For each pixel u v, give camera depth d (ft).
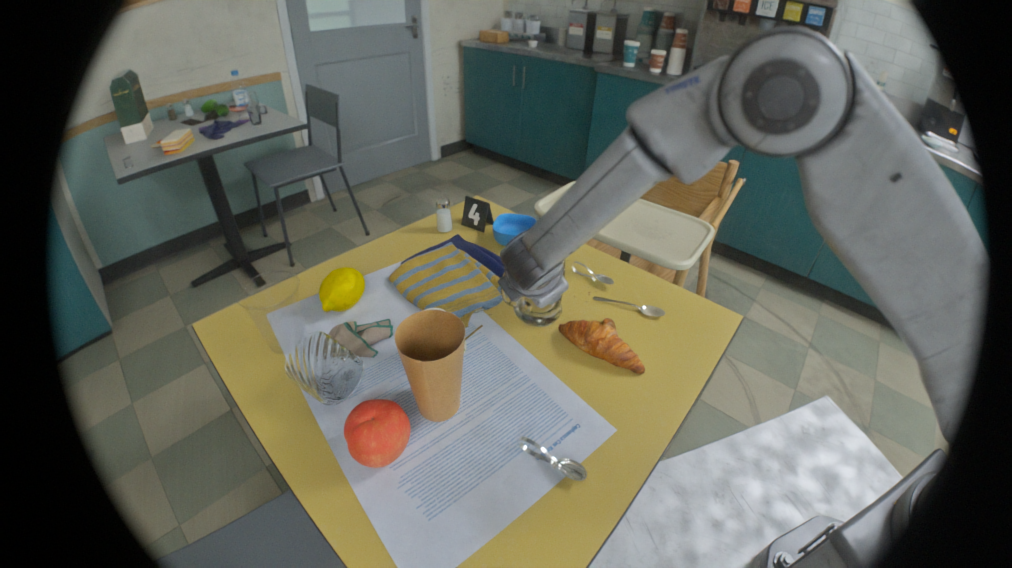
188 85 6.120
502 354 2.234
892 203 0.633
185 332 5.445
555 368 2.171
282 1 6.645
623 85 7.291
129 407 4.334
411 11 8.695
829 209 0.701
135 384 4.621
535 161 9.863
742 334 5.907
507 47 8.911
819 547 1.033
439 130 10.726
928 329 0.675
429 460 1.721
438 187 9.604
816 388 5.076
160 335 5.354
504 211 3.599
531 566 1.396
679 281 3.784
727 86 0.689
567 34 8.968
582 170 9.068
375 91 8.905
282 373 2.056
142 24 5.159
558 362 2.206
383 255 2.971
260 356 2.138
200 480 3.763
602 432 1.865
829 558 0.987
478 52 9.596
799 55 0.599
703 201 4.246
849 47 6.197
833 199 0.689
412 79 9.488
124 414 4.242
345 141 8.859
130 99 4.717
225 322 2.330
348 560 1.371
